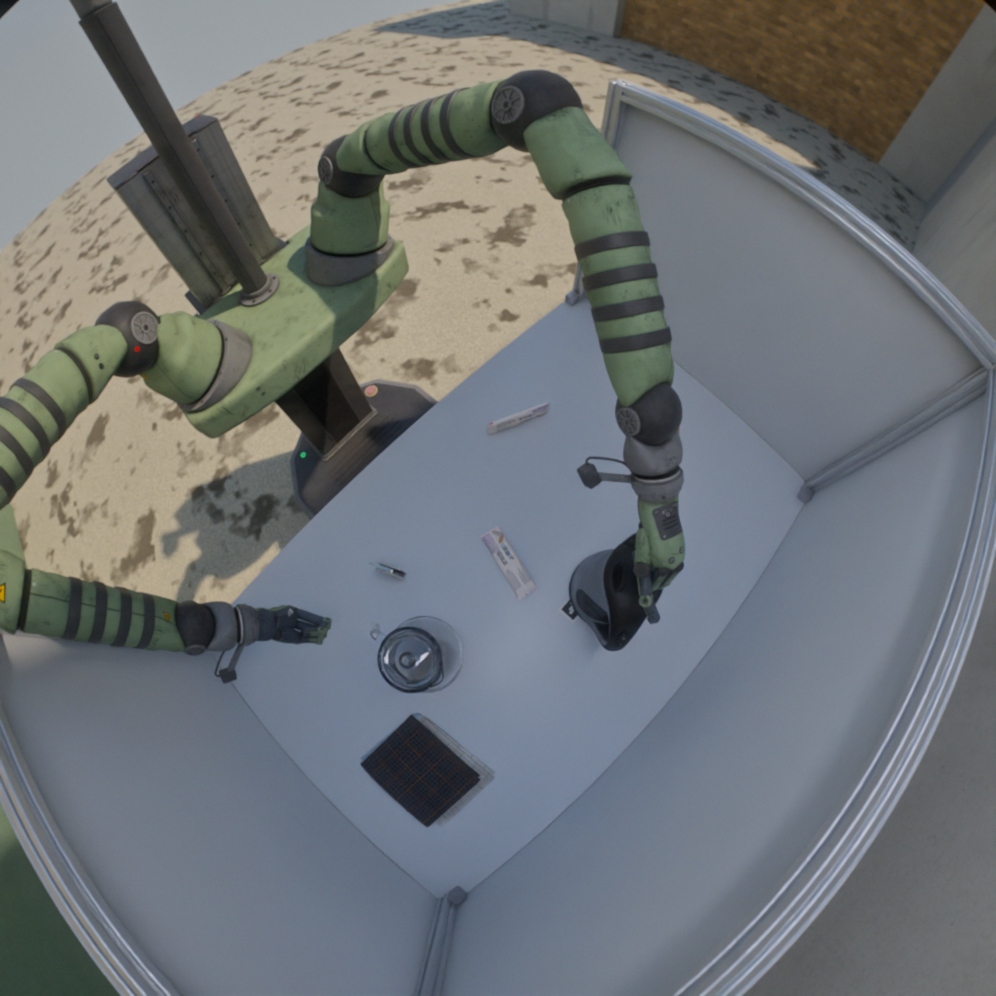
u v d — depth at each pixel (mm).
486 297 1982
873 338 536
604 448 937
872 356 560
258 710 775
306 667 805
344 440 1469
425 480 917
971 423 397
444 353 1884
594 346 1016
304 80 3194
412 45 3447
